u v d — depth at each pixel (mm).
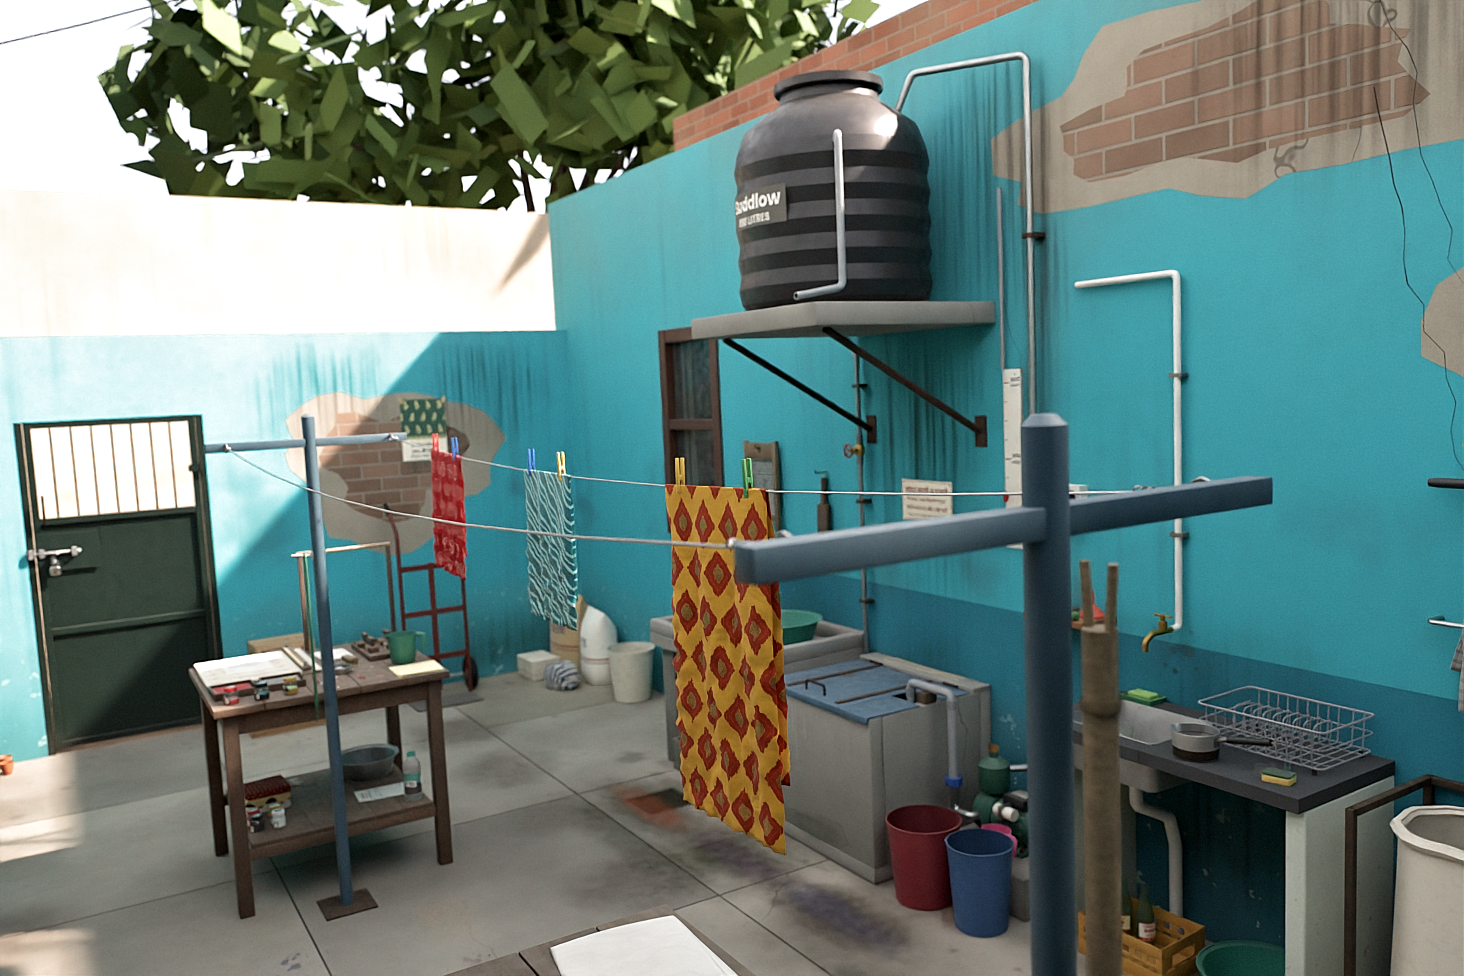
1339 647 3107
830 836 4257
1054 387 3897
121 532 6144
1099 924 1009
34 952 3822
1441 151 2772
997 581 4219
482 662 7267
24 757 5942
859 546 905
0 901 4236
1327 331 3057
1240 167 3231
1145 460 3601
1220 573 3405
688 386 6445
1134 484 3646
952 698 4034
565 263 7348
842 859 4203
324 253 8209
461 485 3396
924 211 4034
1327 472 3092
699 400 6835
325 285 8225
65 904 4185
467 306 8801
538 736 5974
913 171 3960
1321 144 3025
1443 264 2791
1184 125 3373
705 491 2121
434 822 4831
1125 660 3740
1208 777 2981
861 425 4736
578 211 7105
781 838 1995
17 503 5859
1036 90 3849
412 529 6972
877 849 4040
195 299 7773
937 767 4174
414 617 6706
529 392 7330
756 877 4156
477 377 7138
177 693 6339
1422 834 2807
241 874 3990
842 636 4860
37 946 3864
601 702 6570
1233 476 3338
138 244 7568
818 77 3961
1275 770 2901
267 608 6546
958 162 4198
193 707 6388
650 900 4007
